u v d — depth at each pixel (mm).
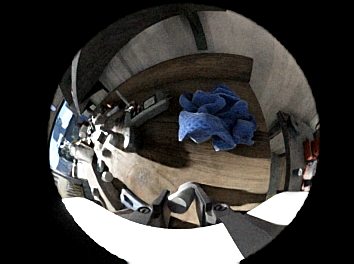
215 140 103
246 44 73
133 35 65
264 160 88
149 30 80
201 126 78
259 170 86
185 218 87
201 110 107
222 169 108
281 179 454
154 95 193
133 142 148
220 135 84
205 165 118
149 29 75
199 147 133
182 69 205
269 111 249
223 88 141
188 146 139
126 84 285
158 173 133
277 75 82
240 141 87
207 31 75
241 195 81
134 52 150
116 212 61
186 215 90
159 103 171
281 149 492
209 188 102
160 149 152
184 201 51
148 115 186
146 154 157
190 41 120
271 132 275
